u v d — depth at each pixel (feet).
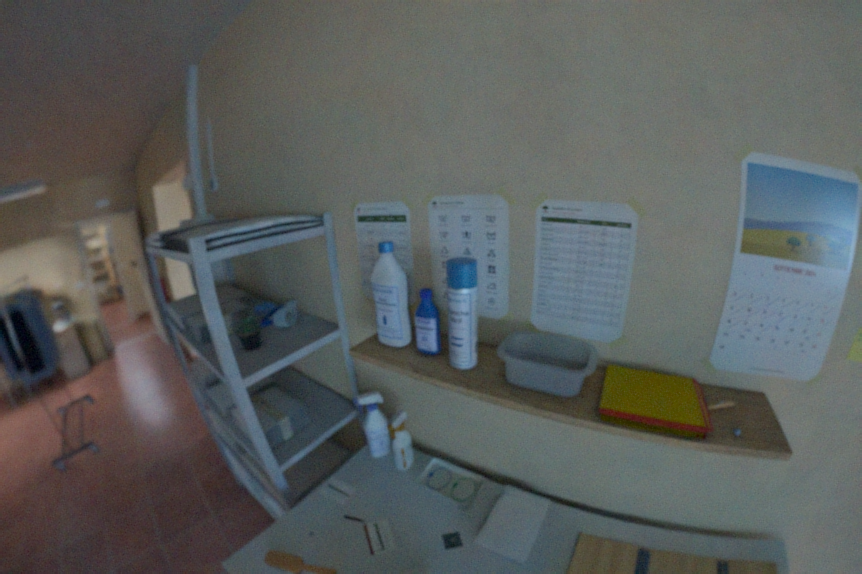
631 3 1.198
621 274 1.809
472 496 2.699
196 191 5.066
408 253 2.724
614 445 2.133
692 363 1.655
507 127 1.938
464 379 2.065
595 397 1.725
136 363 10.046
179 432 6.665
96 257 17.368
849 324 0.868
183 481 5.124
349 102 2.591
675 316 1.667
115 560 2.647
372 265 3.012
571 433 2.333
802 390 1.149
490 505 2.582
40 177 5.843
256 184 3.868
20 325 3.525
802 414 1.150
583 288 1.981
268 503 4.456
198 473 5.456
